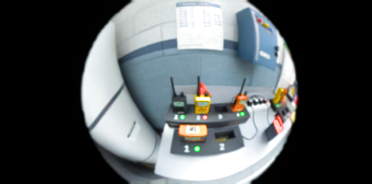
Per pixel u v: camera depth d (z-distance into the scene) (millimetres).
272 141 120
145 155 355
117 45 300
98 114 99
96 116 86
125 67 441
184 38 327
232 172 108
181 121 274
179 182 389
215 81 492
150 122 919
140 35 301
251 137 210
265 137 169
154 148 471
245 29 188
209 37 313
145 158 357
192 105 344
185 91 516
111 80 186
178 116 295
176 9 203
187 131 166
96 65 76
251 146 173
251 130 239
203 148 174
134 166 308
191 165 169
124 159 322
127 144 229
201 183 365
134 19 200
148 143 413
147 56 401
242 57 311
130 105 340
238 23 213
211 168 150
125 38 285
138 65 439
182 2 165
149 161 413
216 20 239
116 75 228
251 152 149
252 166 325
